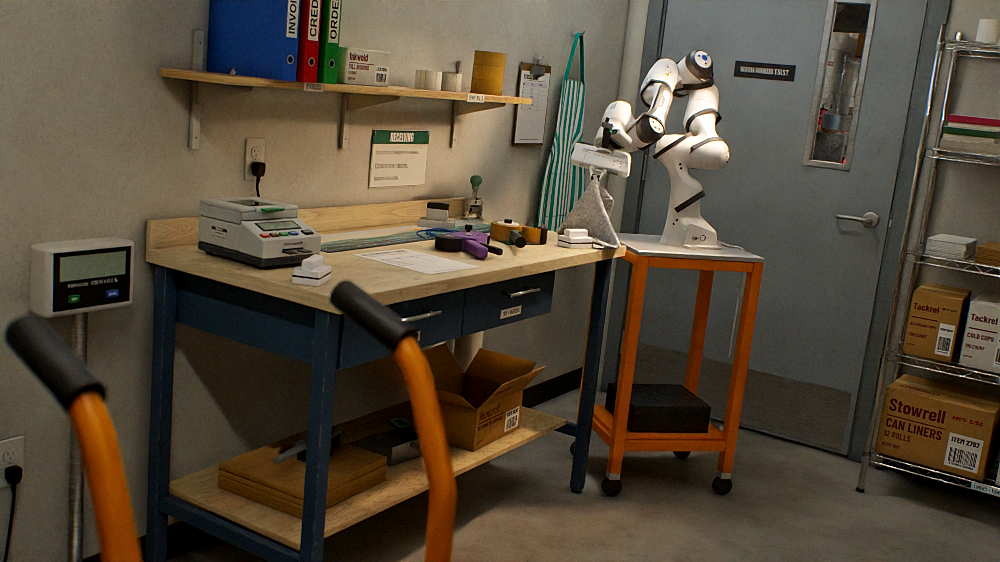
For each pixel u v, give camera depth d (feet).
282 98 9.418
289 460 9.095
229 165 9.032
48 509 8.123
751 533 11.159
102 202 8.003
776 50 13.820
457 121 11.746
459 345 11.935
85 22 7.583
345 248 9.246
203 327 8.386
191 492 8.777
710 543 10.801
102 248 7.583
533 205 13.666
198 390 9.230
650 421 11.886
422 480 9.542
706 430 12.106
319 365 7.527
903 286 13.256
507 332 13.727
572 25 13.628
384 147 10.769
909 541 11.376
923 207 13.016
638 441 11.691
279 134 9.473
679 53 14.578
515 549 10.202
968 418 11.998
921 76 12.812
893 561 10.820
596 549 10.386
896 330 13.365
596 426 12.163
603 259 10.807
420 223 10.976
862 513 12.039
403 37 10.715
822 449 14.174
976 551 11.293
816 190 13.736
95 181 7.914
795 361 14.153
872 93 13.207
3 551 7.852
